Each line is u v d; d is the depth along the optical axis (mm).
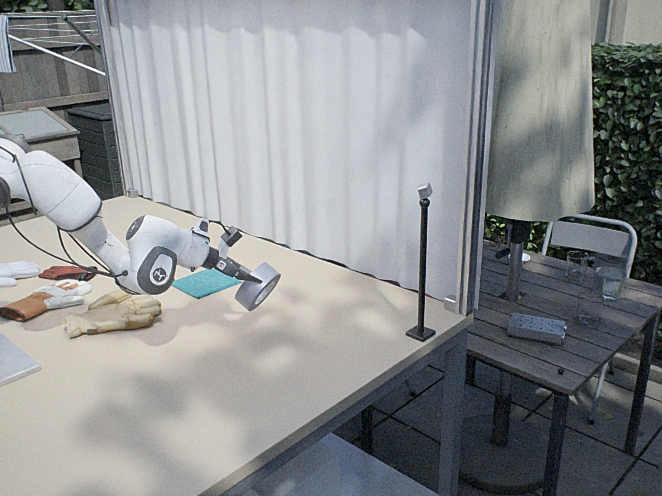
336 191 2140
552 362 1919
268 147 2312
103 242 1487
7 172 1303
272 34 2124
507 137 1977
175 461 1302
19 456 1328
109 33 2778
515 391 3040
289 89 2142
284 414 1438
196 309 1930
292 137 2201
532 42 1879
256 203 2443
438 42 1710
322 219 2219
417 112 1814
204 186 2653
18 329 1841
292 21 2051
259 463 1323
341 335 1762
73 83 6079
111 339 1774
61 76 5986
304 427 1405
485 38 1559
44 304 1929
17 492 1231
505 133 1979
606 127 3354
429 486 2474
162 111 2705
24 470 1288
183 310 1926
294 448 1413
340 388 1526
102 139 5638
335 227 2197
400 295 1983
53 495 1221
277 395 1506
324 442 2375
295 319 1855
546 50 1872
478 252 1824
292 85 2133
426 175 1865
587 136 2006
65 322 1793
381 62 1849
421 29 1729
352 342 1725
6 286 2115
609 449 2644
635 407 2528
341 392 1511
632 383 3076
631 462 2569
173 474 1267
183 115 2603
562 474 2516
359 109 1951
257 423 1410
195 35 2405
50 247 2444
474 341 2044
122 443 1359
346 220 2140
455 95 1713
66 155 5486
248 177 2423
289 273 2160
